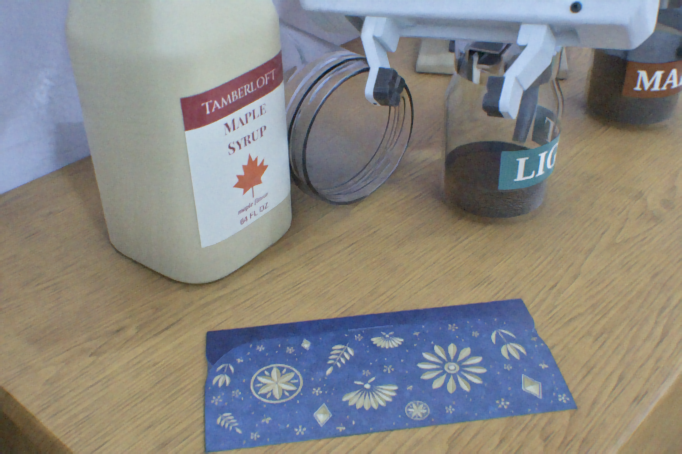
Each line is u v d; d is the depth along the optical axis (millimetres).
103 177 498
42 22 577
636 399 422
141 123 447
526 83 444
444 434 405
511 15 434
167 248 491
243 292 499
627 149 630
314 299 492
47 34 583
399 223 555
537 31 432
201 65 430
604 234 540
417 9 459
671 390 431
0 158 592
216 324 475
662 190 582
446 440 402
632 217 556
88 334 471
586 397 424
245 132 473
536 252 526
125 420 417
